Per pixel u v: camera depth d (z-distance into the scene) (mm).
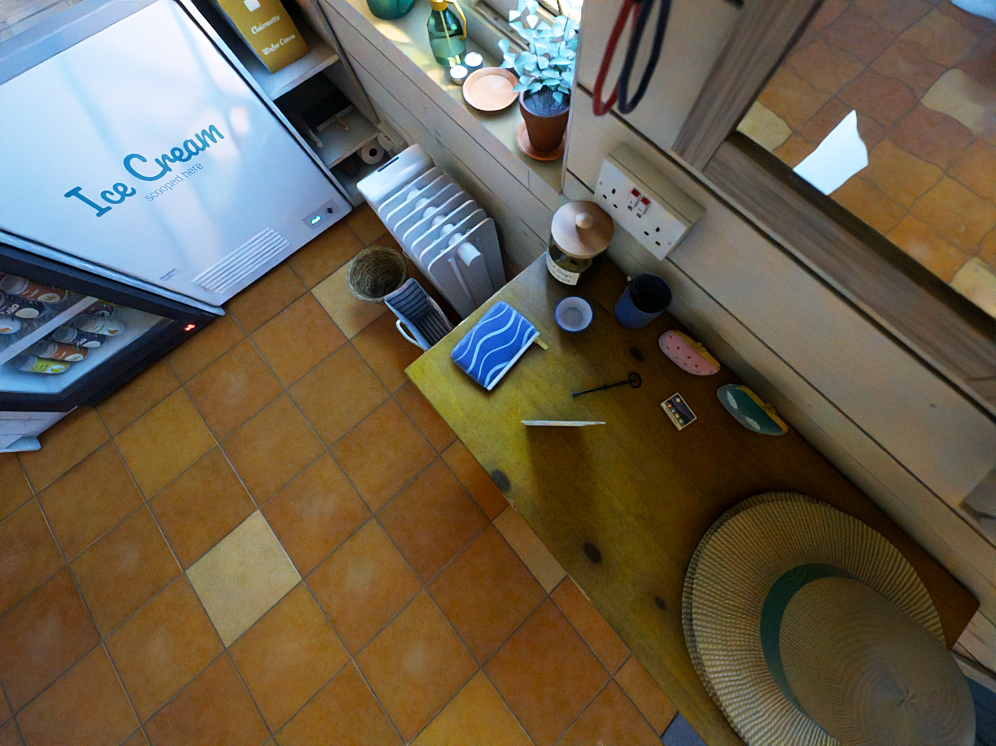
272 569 1237
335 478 1314
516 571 1223
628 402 590
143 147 931
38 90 749
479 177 923
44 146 812
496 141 707
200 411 1390
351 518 1277
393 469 1320
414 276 1533
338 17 923
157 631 1192
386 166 943
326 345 1455
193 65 883
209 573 1237
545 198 711
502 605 1196
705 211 412
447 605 1199
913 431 398
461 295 1147
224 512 1289
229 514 1287
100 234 1004
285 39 1027
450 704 1125
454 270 978
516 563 1229
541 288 648
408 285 1220
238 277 1417
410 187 943
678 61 319
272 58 1038
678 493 551
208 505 1297
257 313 1498
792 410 551
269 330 1477
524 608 1193
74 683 1157
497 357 593
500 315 614
